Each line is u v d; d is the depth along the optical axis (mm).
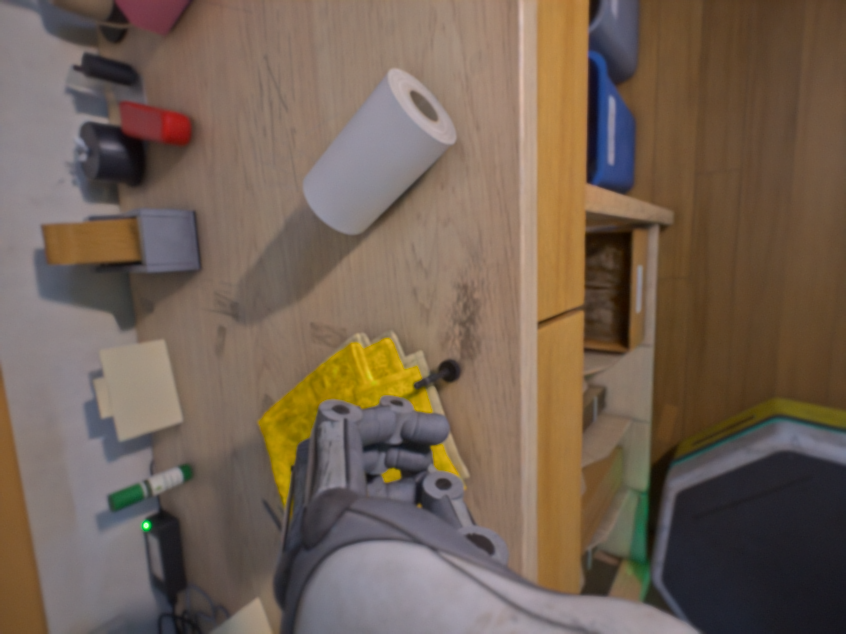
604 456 824
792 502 753
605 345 904
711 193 974
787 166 893
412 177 309
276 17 409
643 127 1034
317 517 115
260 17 422
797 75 866
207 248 536
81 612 667
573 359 432
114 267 559
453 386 347
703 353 1025
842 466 708
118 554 703
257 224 470
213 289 541
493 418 330
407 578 98
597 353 898
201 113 503
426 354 359
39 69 594
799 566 760
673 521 870
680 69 976
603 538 852
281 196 440
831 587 738
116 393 582
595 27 740
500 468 332
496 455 333
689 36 959
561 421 414
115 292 679
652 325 943
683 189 1004
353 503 116
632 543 1032
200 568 676
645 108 1026
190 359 602
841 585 730
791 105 877
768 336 949
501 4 284
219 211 509
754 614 810
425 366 353
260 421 422
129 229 504
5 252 577
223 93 473
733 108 931
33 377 607
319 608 106
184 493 673
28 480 609
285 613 117
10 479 463
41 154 601
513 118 289
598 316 960
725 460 807
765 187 918
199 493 642
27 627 482
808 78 857
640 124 1036
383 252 371
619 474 999
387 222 364
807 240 891
